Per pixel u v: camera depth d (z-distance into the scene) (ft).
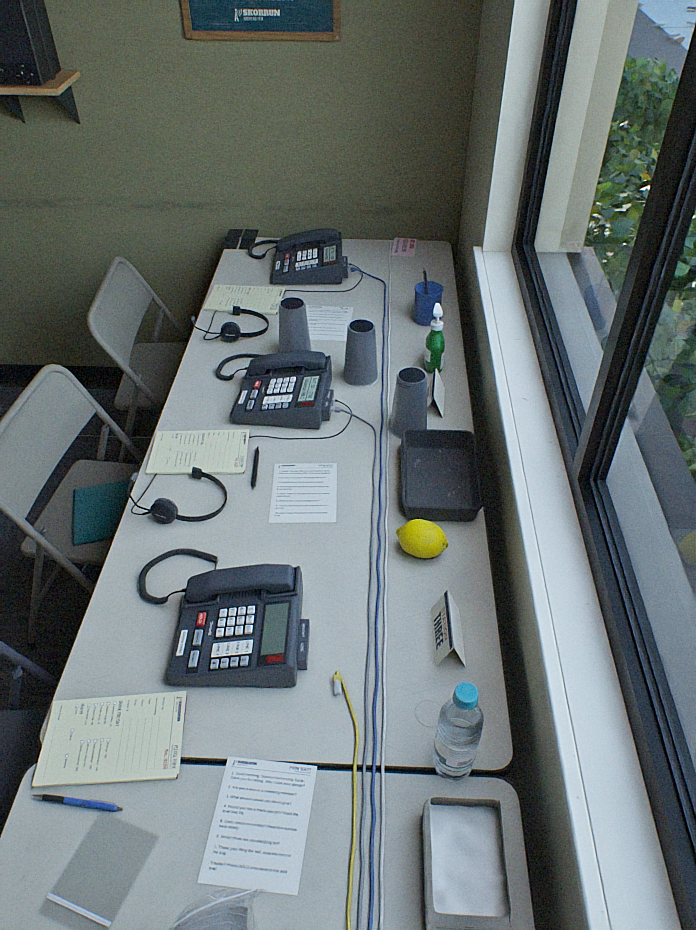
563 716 3.139
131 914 3.195
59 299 9.193
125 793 3.583
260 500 5.075
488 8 6.440
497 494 5.209
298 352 5.869
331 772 3.660
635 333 3.383
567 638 3.430
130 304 7.700
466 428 5.653
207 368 6.248
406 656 4.154
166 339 9.531
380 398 5.935
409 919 3.180
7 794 4.589
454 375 6.171
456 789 3.597
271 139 7.755
